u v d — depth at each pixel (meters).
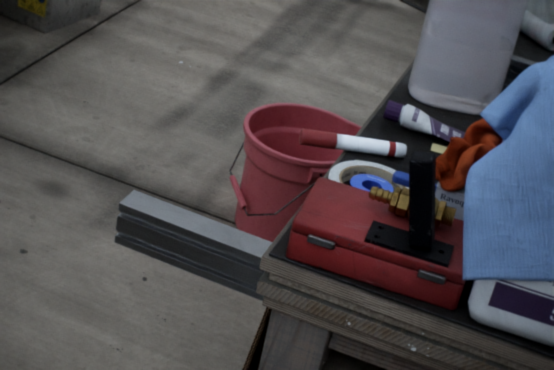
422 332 1.117
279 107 2.895
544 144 0.974
